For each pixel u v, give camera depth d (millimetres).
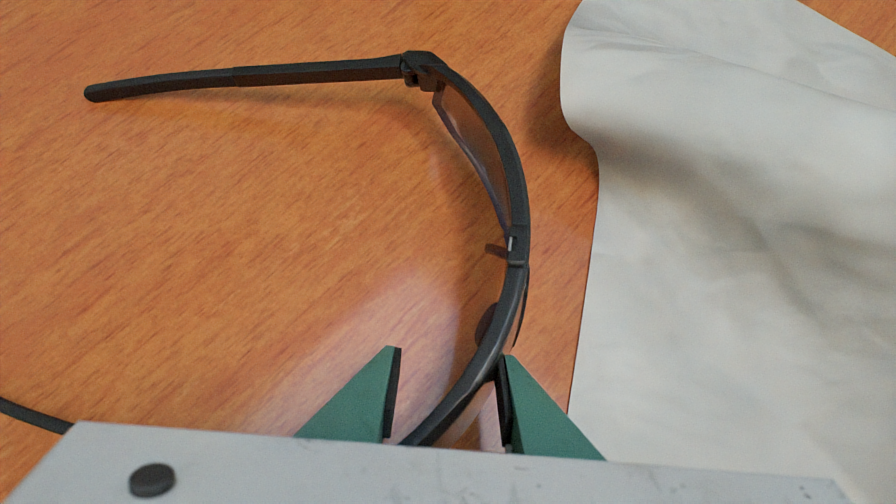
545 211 251
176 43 257
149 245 226
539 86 272
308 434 144
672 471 110
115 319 216
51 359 209
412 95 263
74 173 232
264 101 253
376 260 235
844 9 311
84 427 108
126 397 207
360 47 268
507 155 198
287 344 220
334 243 235
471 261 239
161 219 230
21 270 218
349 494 99
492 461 109
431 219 244
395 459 107
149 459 102
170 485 96
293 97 255
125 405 206
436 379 222
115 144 239
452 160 254
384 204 243
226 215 234
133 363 211
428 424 170
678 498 104
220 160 241
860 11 312
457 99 232
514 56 276
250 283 226
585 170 260
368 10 275
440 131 258
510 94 269
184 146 242
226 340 218
